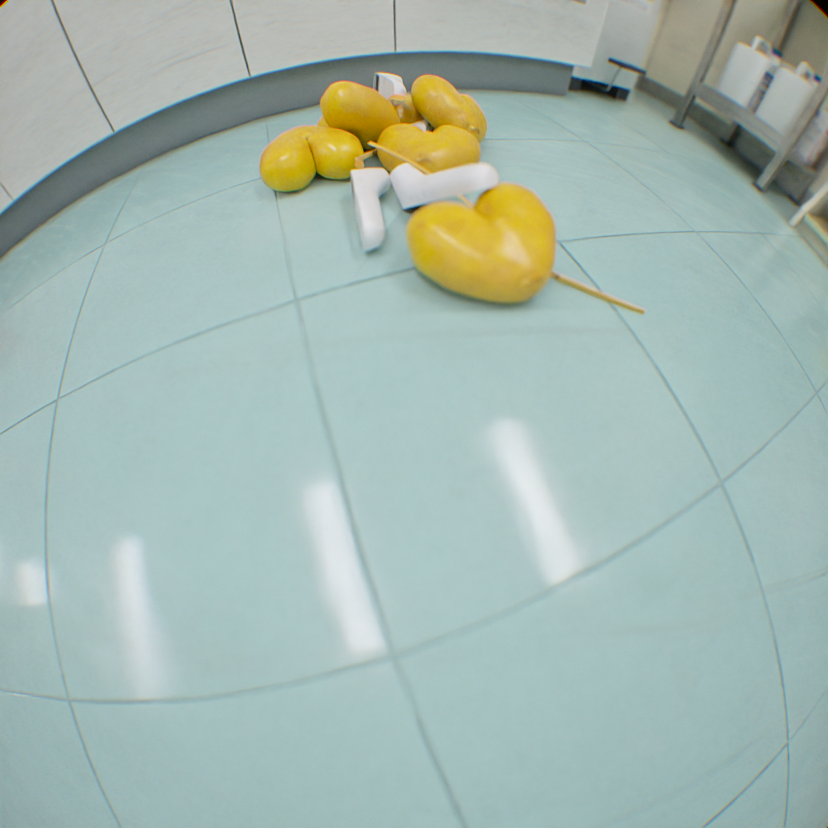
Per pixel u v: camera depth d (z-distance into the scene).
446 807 0.121
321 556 0.186
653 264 0.298
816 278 0.345
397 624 0.170
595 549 0.184
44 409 0.228
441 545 0.188
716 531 0.184
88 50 0.184
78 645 0.148
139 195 0.393
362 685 0.155
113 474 0.204
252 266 0.290
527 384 0.233
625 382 0.234
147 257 0.311
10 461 0.205
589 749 0.132
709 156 0.538
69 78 0.204
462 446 0.214
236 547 0.186
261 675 0.155
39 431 0.218
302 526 0.193
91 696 0.133
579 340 0.250
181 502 0.197
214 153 0.433
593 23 0.369
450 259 0.225
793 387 0.236
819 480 0.192
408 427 0.219
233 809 0.112
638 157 0.440
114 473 0.204
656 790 0.109
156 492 0.200
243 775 0.125
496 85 0.565
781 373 0.243
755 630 0.149
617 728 0.136
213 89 0.385
